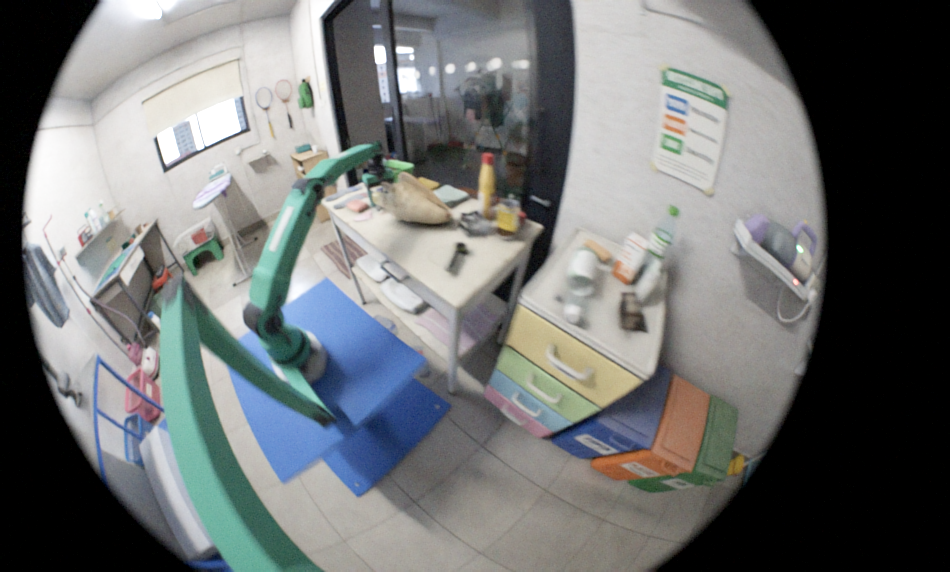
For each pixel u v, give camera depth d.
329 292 0.806
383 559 0.258
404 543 0.342
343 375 0.538
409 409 0.906
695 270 0.366
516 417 0.727
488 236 0.702
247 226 2.500
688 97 0.228
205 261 2.066
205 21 0.823
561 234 0.760
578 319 0.366
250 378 0.212
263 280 0.430
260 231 2.527
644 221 0.488
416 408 0.909
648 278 0.343
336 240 2.166
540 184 0.776
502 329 1.085
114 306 0.658
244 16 1.176
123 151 0.851
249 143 2.138
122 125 0.714
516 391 0.643
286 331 0.470
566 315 0.382
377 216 0.866
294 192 0.508
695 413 0.225
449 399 0.946
